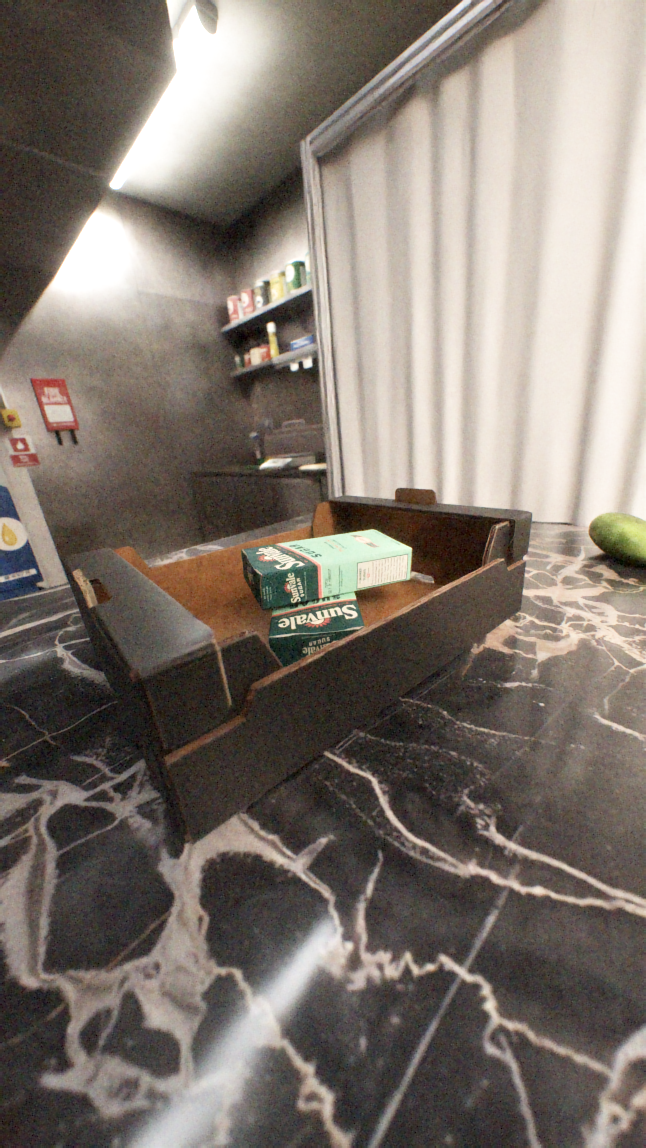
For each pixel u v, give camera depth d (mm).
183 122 1975
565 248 631
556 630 387
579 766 236
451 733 270
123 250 2536
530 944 158
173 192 2504
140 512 2952
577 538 664
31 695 360
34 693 363
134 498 2900
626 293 596
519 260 681
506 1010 141
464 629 352
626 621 392
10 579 1270
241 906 181
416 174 744
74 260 2369
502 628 400
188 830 204
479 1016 140
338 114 768
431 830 207
